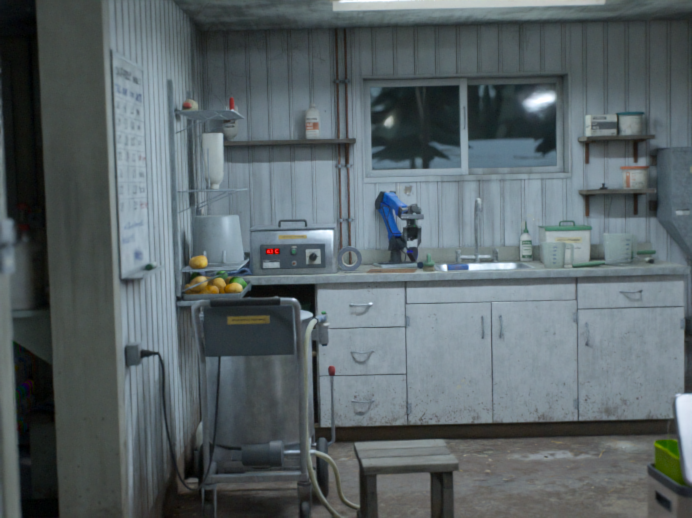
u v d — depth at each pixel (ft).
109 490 11.683
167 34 15.905
